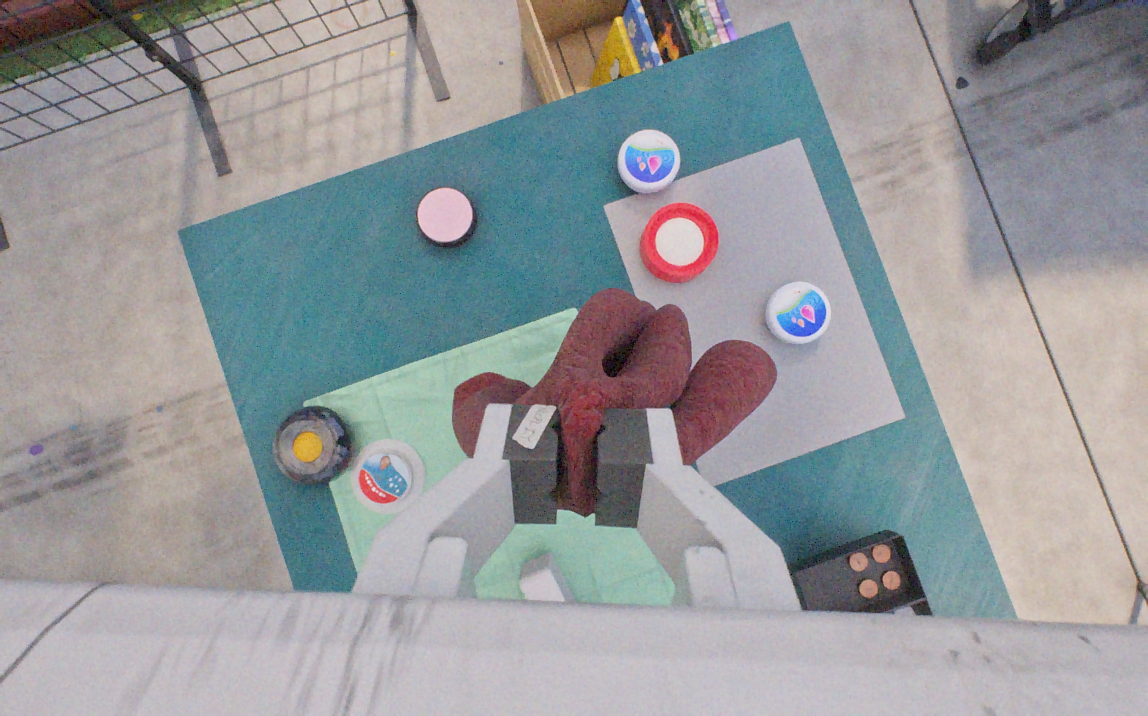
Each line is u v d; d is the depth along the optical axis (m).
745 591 0.066
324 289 0.589
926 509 0.580
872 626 0.055
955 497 0.581
